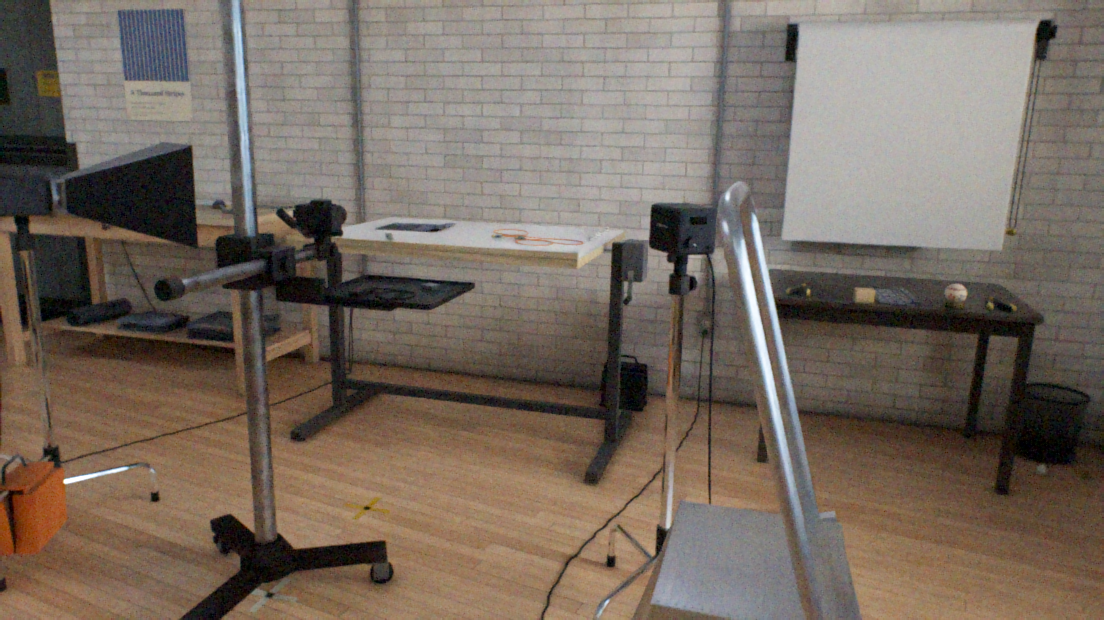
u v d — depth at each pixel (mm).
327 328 4706
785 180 3819
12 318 4424
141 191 2621
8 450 3370
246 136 2063
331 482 3130
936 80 3401
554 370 4360
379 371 4528
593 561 2603
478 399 3605
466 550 2653
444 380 4394
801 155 3612
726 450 3523
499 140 4170
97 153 4895
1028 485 3243
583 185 4097
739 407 4070
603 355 4263
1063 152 3479
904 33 3396
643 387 3962
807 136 3588
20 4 5312
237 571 2504
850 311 3173
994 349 3722
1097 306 3568
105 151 4876
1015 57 3304
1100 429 3671
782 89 3737
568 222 4161
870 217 3587
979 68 3348
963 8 3468
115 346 4910
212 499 2972
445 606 2345
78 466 3229
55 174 5531
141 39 4637
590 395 4201
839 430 3788
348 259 4569
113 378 4314
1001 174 3408
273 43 4412
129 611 2294
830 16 3617
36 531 2465
